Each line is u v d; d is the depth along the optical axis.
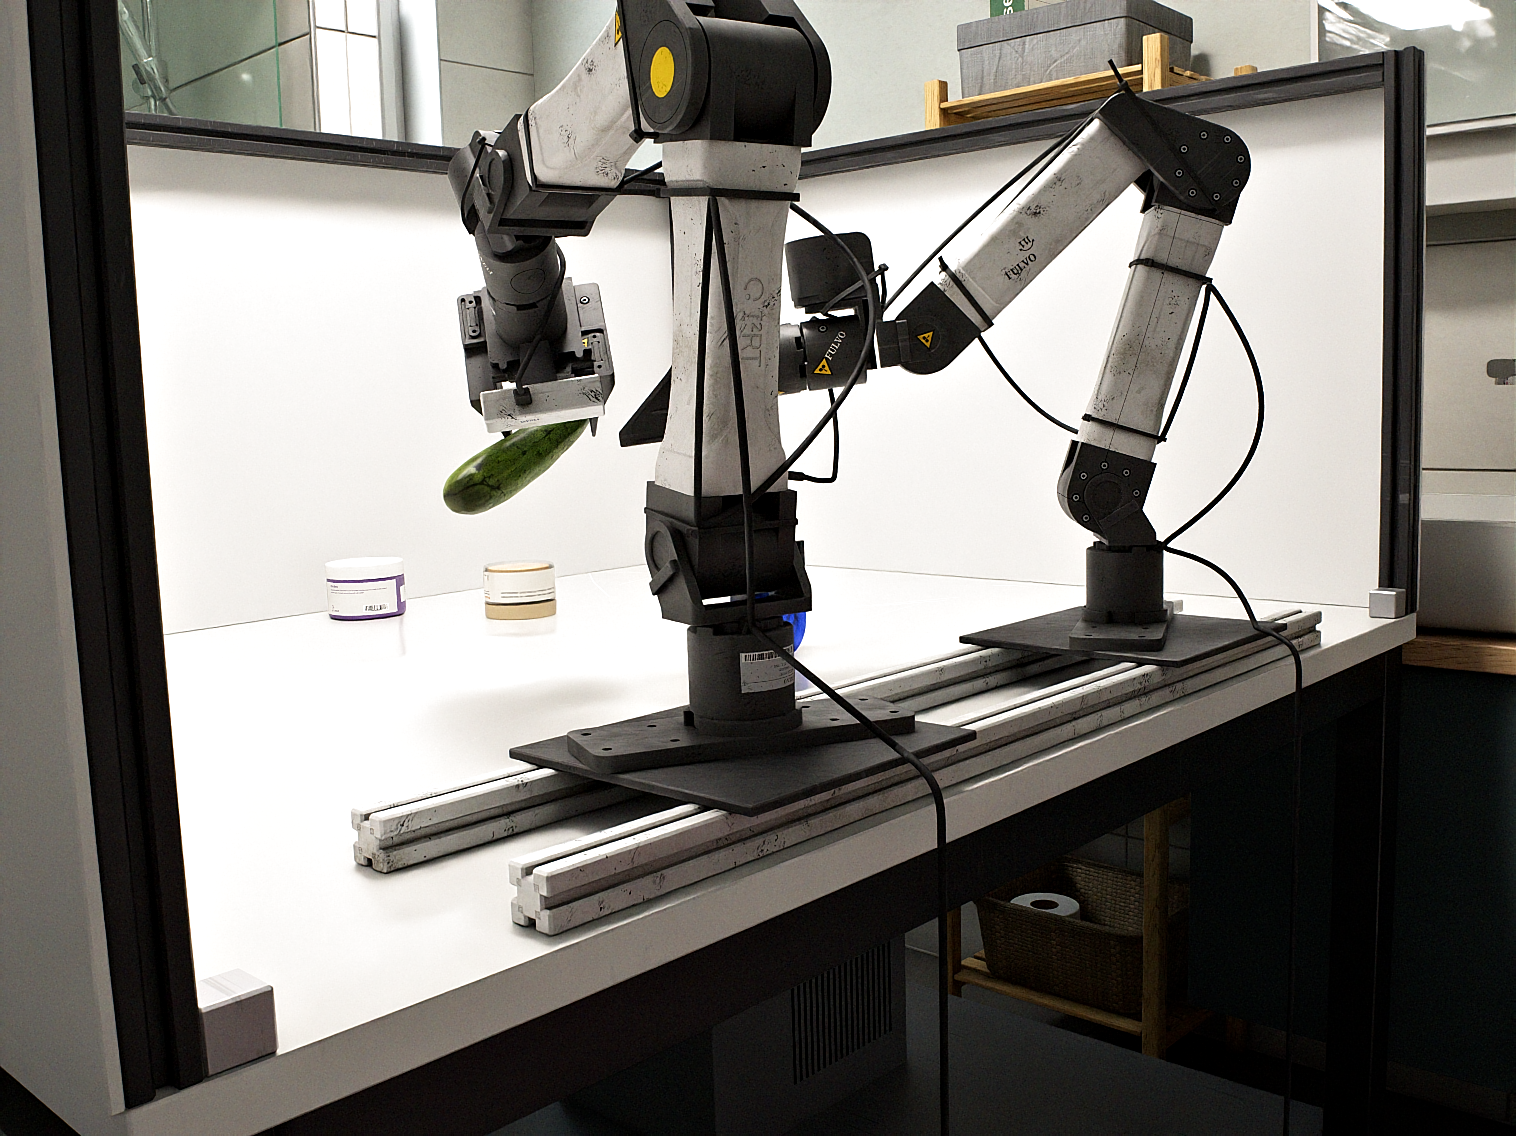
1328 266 1.450
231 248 1.571
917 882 0.832
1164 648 1.081
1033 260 1.117
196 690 1.226
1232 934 1.689
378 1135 0.568
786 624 0.830
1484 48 1.661
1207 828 1.697
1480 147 1.709
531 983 0.610
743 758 0.795
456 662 1.323
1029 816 0.918
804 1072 1.555
